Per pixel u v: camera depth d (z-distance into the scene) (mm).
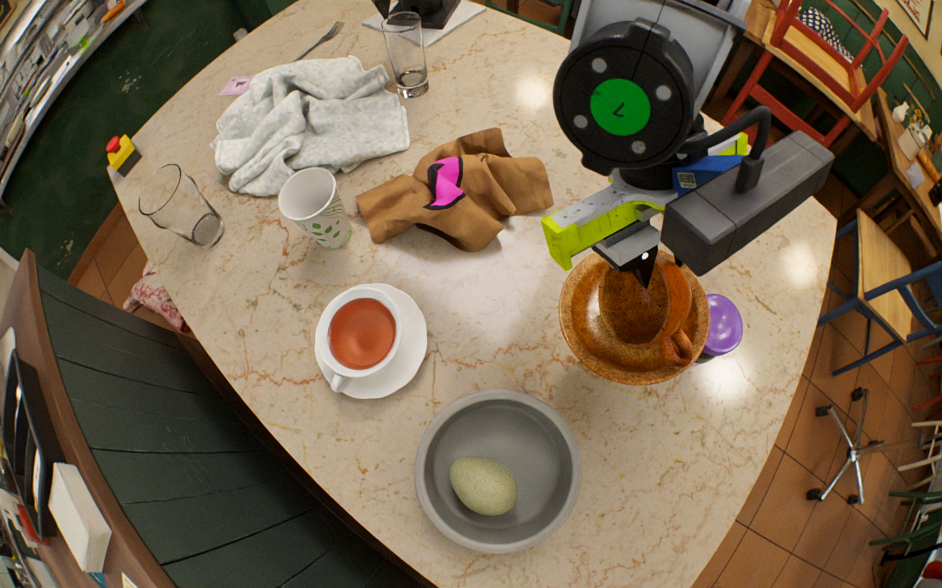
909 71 760
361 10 761
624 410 441
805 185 149
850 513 936
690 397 443
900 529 771
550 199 519
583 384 454
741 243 154
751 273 502
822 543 914
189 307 498
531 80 644
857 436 973
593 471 416
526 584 369
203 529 440
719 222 142
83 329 546
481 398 383
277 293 503
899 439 1010
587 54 131
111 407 474
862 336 1227
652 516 392
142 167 614
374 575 699
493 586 369
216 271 518
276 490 750
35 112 654
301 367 466
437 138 594
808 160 148
